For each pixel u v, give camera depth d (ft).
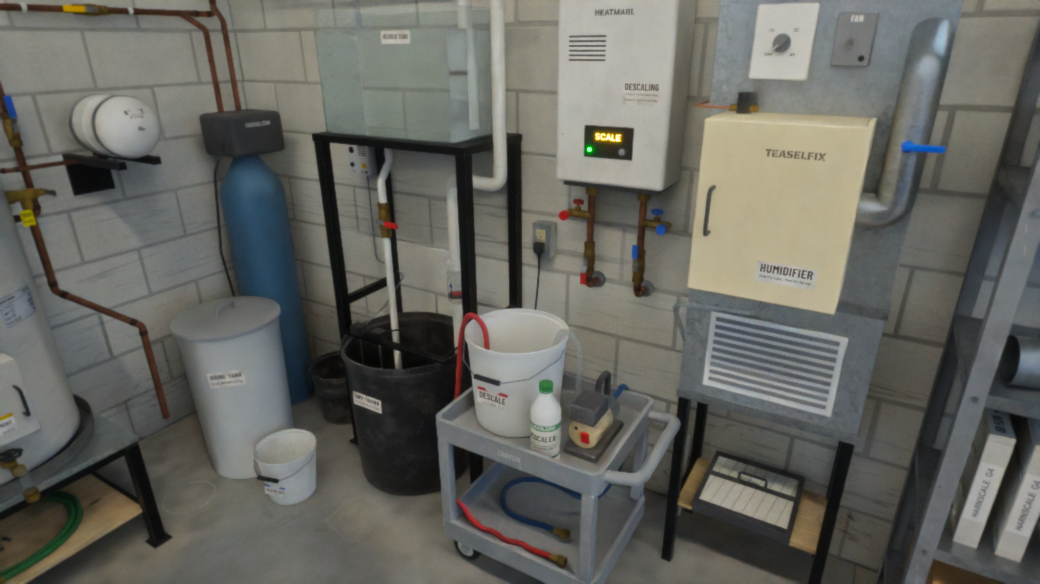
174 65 7.886
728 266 4.413
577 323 7.170
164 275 8.297
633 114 5.447
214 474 7.782
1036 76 4.358
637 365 6.941
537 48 6.286
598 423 5.365
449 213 6.822
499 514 6.442
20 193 5.706
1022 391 3.980
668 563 6.412
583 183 5.998
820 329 4.805
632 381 7.048
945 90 4.690
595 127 5.661
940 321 5.231
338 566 6.402
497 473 7.003
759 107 4.497
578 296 7.039
